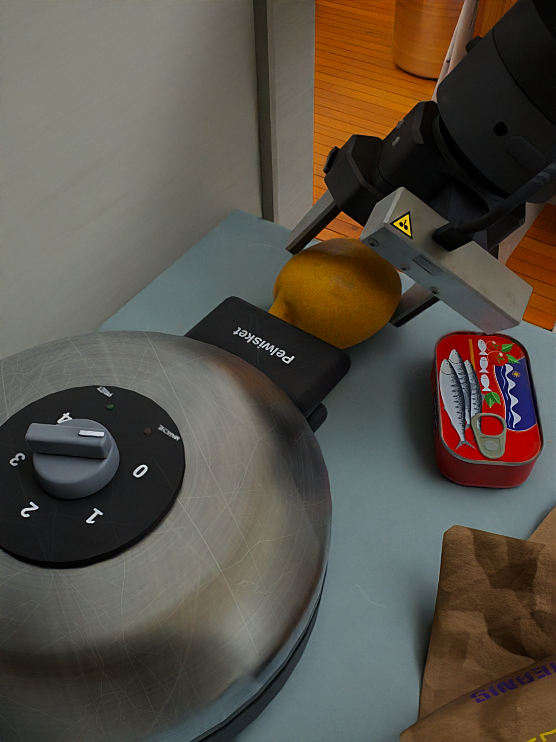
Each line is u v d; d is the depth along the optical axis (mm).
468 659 348
